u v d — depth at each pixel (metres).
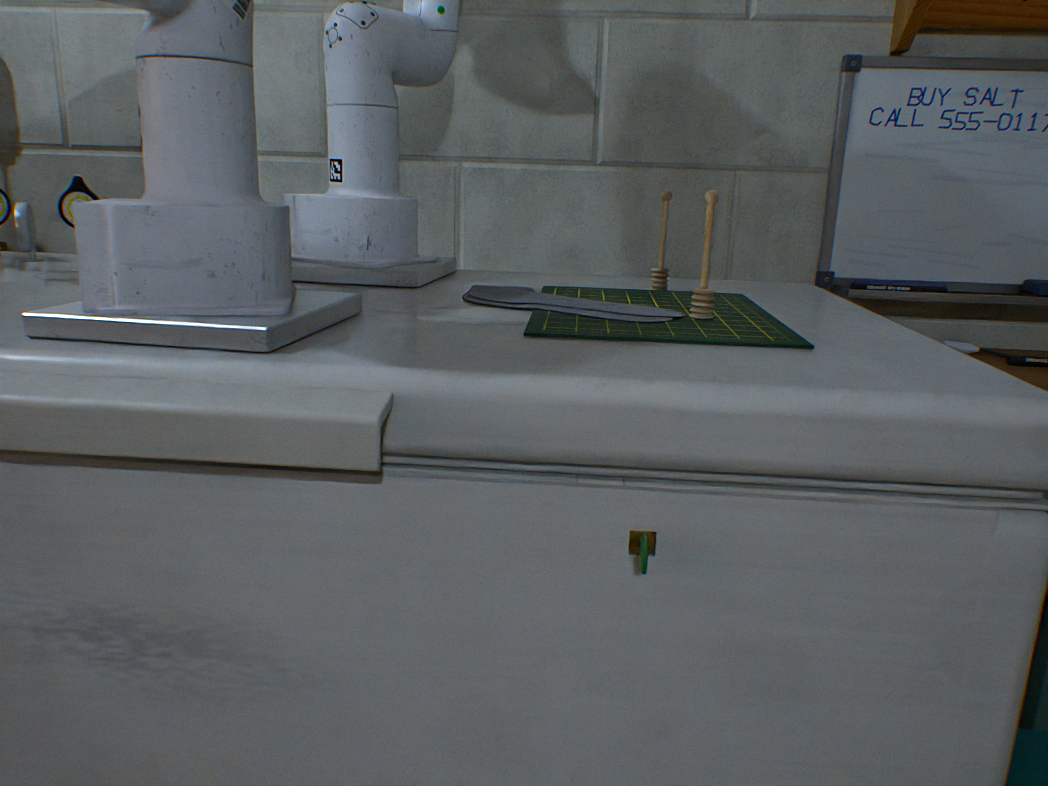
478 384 0.511
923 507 0.509
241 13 0.579
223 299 0.588
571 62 1.166
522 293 0.842
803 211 1.192
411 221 0.952
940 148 1.145
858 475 0.505
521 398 0.508
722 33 1.142
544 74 1.173
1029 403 0.492
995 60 1.109
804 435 0.499
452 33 0.980
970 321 1.214
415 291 0.869
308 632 0.565
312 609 0.560
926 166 1.152
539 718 0.568
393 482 0.533
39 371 0.529
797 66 1.145
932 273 1.187
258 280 0.602
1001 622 0.523
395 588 0.551
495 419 0.511
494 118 1.194
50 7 1.207
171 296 0.577
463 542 0.539
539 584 0.542
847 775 0.560
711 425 0.502
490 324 0.687
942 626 0.528
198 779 0.603
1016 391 0.512
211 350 0.554
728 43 1.144
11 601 0.577
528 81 1.177
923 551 0.516
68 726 0.600
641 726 0.563
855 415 0.494
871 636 0.533
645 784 0.574
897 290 1.144
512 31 1.162
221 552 0.555
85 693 0.592
